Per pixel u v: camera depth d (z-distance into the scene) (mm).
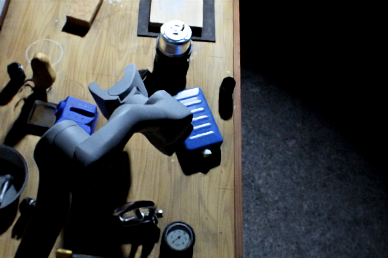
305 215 1937
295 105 2204
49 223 567
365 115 2223
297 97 2228
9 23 1131
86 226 911
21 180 938
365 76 2341
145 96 932
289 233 1890
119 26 1166
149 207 838
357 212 1971
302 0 2553
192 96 1046
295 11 2506
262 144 2079
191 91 1053
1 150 941
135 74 895
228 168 1009
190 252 910
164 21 1162
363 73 2349
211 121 1021
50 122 1005
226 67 1143
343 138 2145
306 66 2328
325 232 1910
